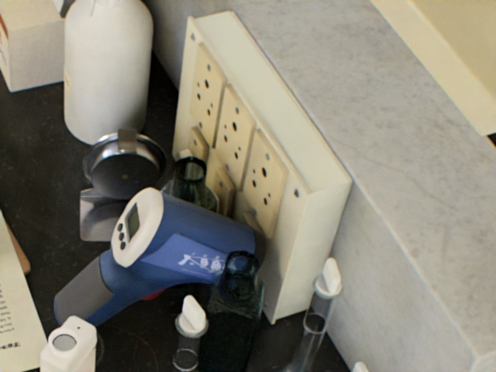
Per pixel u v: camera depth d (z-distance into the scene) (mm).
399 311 738
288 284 825
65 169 949
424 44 446
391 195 732
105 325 859
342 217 775
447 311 681
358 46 816
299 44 814
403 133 766
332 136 761
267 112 775
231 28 824
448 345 690
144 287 803
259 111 775
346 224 773
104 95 909
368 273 764
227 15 833
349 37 821
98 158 877
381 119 773
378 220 727
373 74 799
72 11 879
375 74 799
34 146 963
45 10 954
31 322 858
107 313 827
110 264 801
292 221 766
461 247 709
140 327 859
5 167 948
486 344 667
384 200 730
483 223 722
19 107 990
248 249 786
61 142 967
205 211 773
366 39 821
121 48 868
